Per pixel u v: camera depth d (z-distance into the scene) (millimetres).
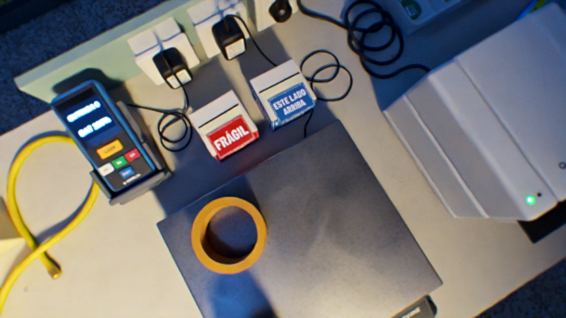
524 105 363
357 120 529
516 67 370
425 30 556
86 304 481
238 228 443
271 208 448
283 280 432
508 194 351
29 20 1542
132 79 541
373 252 438
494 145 354
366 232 443
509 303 1328
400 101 453
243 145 493
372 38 554
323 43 552
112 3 1557
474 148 362
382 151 521
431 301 482
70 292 484
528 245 496
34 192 509
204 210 400
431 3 556
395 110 479
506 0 566
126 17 1545
